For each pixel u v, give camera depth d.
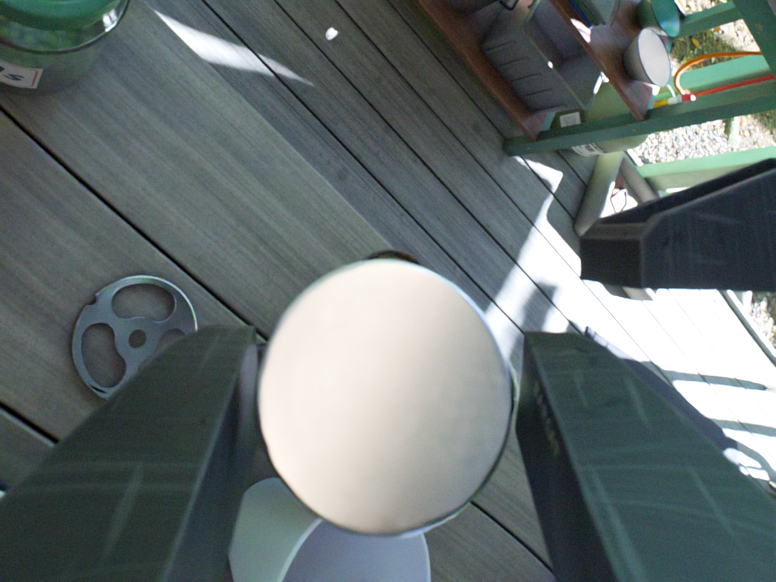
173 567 0.067
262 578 0.248
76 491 0.075
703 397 2.081
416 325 0.097
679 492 0.075
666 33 1.394
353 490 0.087
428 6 1.485
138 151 0.340
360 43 1.490
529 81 1.543
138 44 0.355
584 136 1.497
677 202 0.137
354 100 1.435
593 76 1.594
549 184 1.810
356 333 0.097
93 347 0.302
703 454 0.080
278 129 1.290
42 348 0.287
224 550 0.088
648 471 0.077
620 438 0.083
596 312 1.805
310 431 0.091
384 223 1.402
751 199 0.117
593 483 0.075
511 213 1.677
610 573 0.067
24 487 0.076
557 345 0.105
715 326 2.247
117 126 0.336
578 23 1.280
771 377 2.434
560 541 0.083
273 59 1.324
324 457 0.089
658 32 1.415
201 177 0.359
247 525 0.292
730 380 2.226
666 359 1.987
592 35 1.303
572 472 0.078
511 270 1.623
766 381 2.399
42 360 0.286
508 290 1.598
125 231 0.326
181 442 0.083
